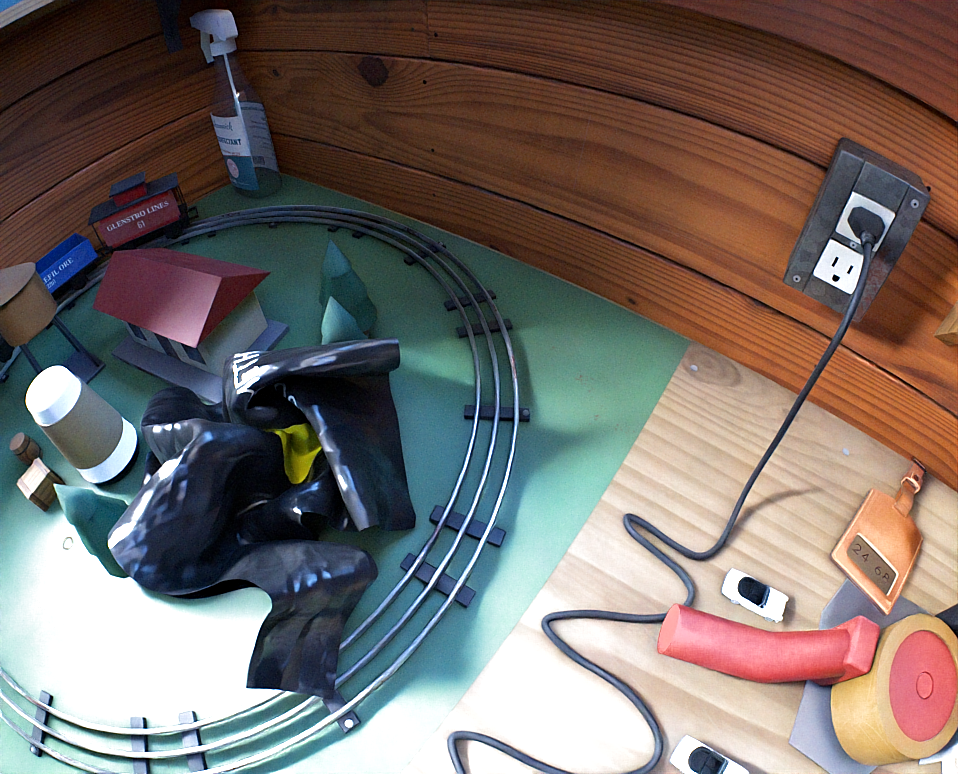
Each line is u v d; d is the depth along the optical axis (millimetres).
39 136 411
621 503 337
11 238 442
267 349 434
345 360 283
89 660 246
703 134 322
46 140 423
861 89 220
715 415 388
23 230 453
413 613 281
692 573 300
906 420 338
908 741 156
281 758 224
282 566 237
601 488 345
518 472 355
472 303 468
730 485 343
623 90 338
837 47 203
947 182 211
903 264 272
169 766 210
